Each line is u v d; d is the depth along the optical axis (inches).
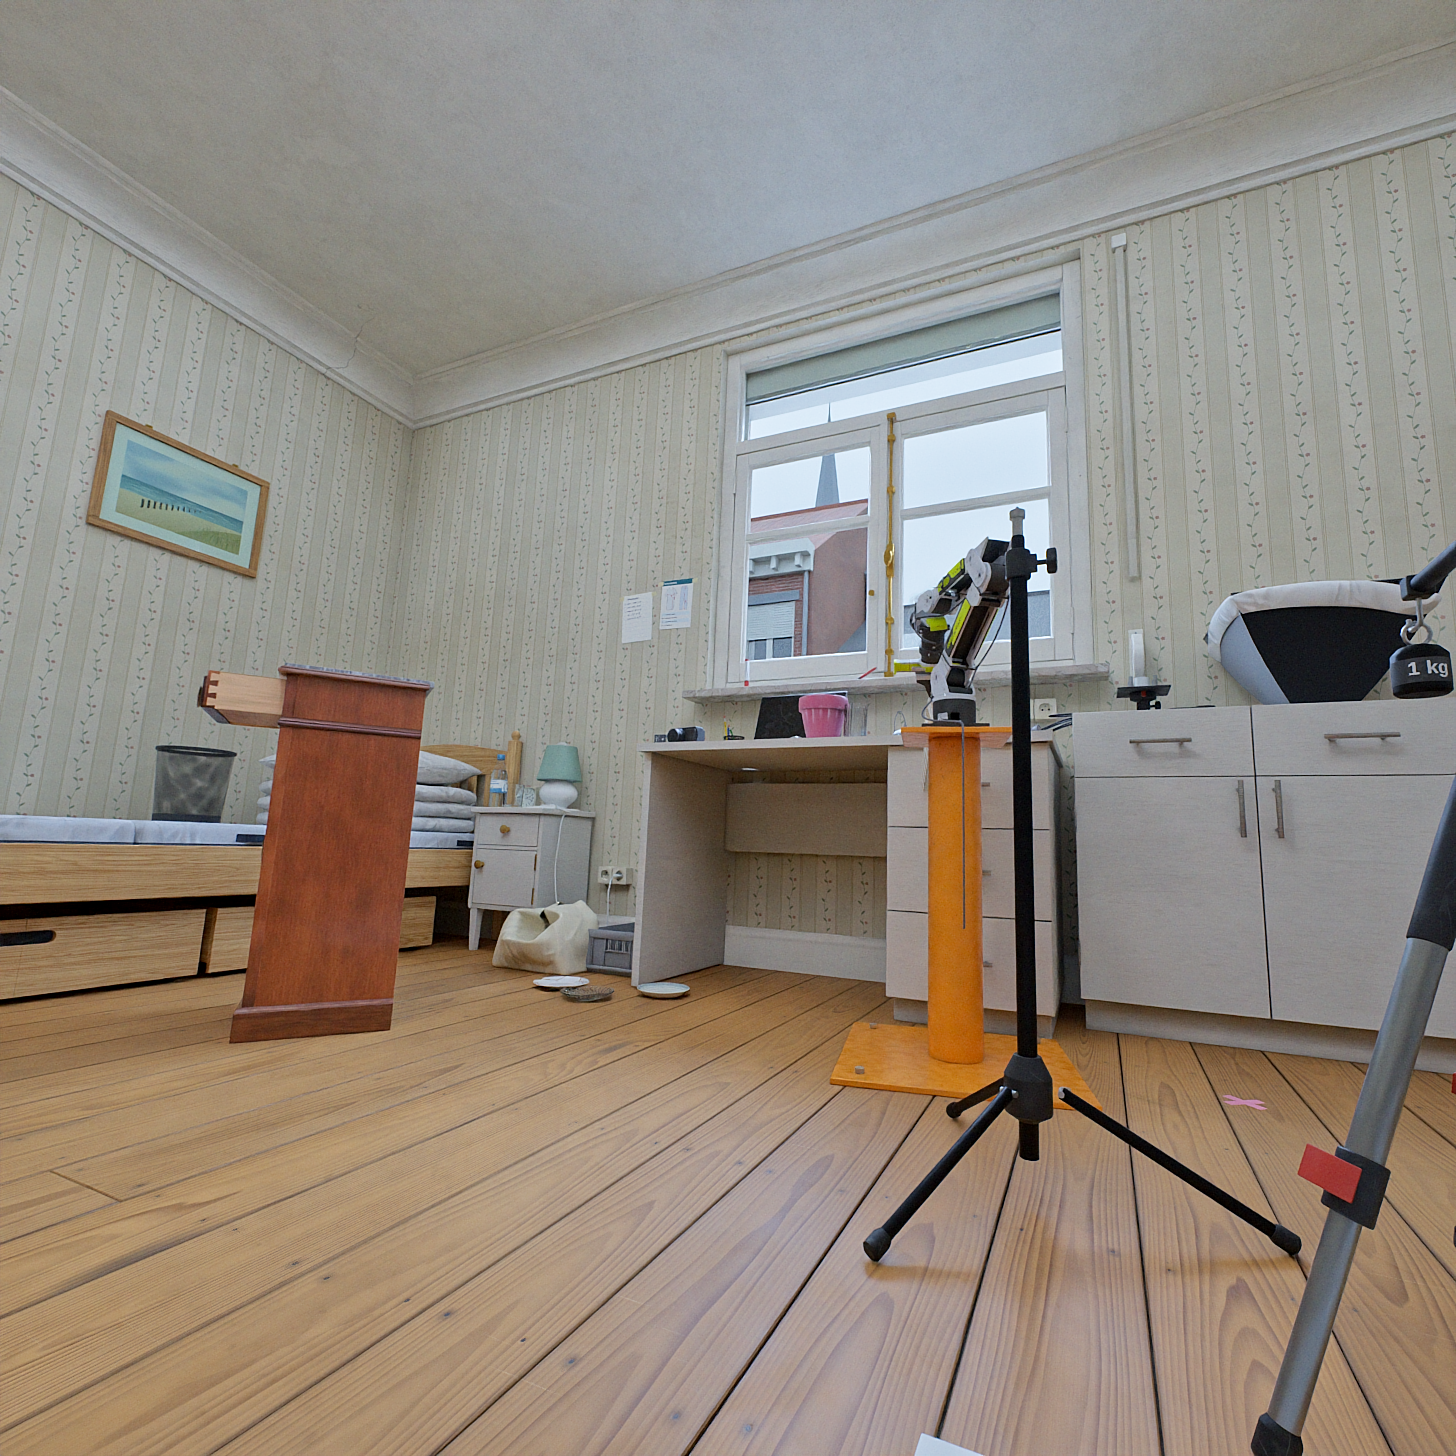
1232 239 92.13
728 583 117.76
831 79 86.96
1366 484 82.26
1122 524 92.38
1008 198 100.31
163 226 109.60
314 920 62.04
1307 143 88.68
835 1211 34.55
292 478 129.93
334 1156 38.51
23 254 97.73
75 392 102.32
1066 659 94.74
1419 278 83.17
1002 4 78.67
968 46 82.88
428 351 138.44
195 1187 34.67
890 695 101.60
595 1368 23.71
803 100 89.52
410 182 102.70
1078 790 75.26
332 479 136.83
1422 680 34.55
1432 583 33.90
